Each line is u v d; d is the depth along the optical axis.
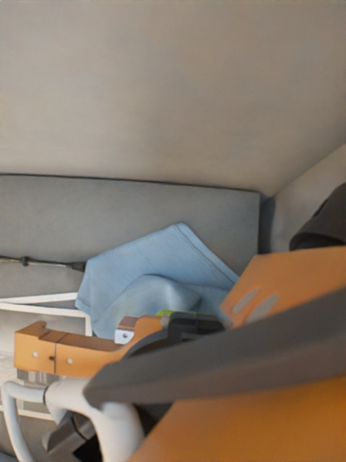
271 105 0.147
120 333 0.155
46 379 0.278
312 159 0.209
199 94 0.145
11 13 0.089
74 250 0.297
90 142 0.219
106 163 0.266
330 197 0.070
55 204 0.303
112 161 0.259
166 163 0.255
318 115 0.148
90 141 0.217
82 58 0.120
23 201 0.304
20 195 0.305
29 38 0.104
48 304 0.289
